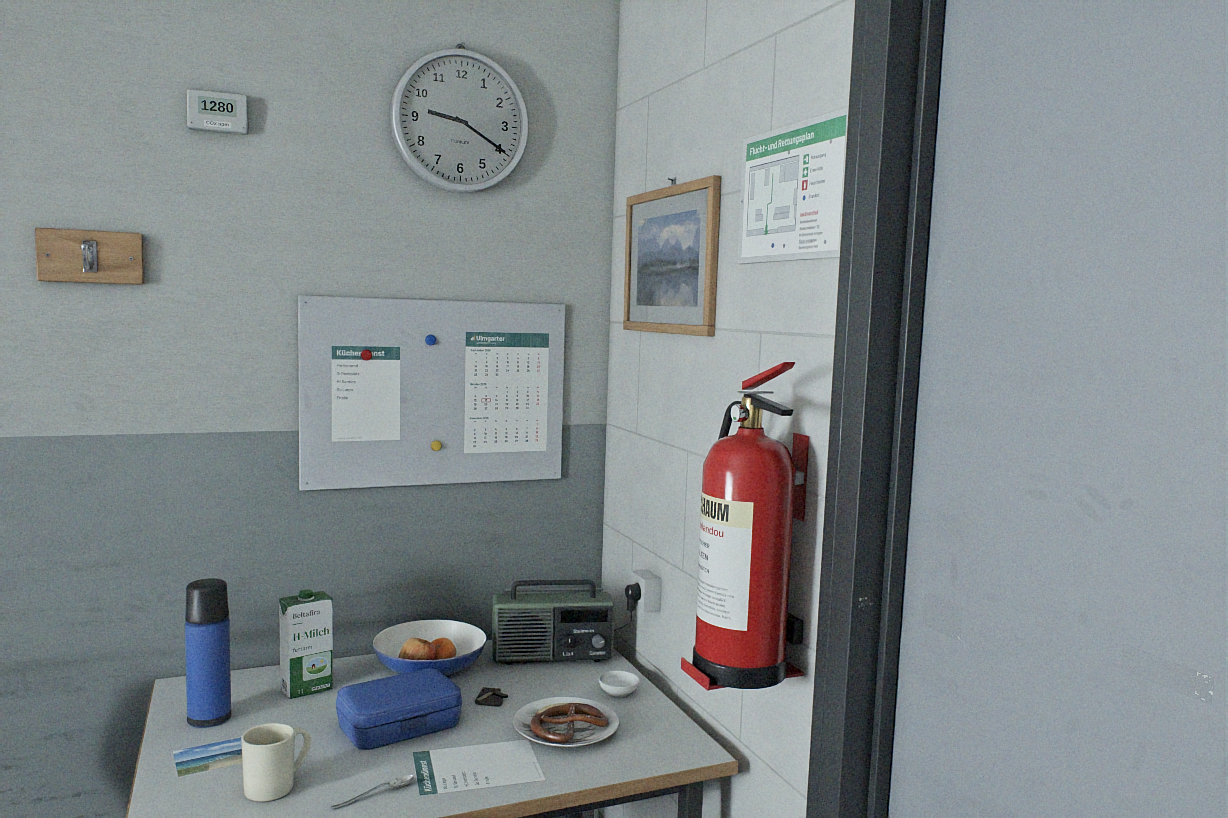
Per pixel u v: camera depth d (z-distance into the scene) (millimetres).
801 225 1433
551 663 1997
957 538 1239
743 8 1592
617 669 1975
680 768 1556
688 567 1817
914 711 1323
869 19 1265
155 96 1751
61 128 1697
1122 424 1007
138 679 1862
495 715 1735
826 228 1373
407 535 2046
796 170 1443
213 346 1843
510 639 1962
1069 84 1064
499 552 2137
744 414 1382
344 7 1864
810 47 1411
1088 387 1046
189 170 1788
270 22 1814
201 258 1815
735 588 1364
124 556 1825
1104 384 1027
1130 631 1001
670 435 1884
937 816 1283
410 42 1923
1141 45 979
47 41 1672
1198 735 932
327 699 1781
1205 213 917
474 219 2021
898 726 1356
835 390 1349
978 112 1193
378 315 1951
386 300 1954
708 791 1754
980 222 1193
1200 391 925
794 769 1481
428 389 2012
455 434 2049
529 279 2087
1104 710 1033
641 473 2021
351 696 1628
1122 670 1011
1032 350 1118
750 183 1571
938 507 1272
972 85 1202
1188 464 938
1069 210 1066
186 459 1848
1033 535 1121
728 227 1651
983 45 1184
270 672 1901
